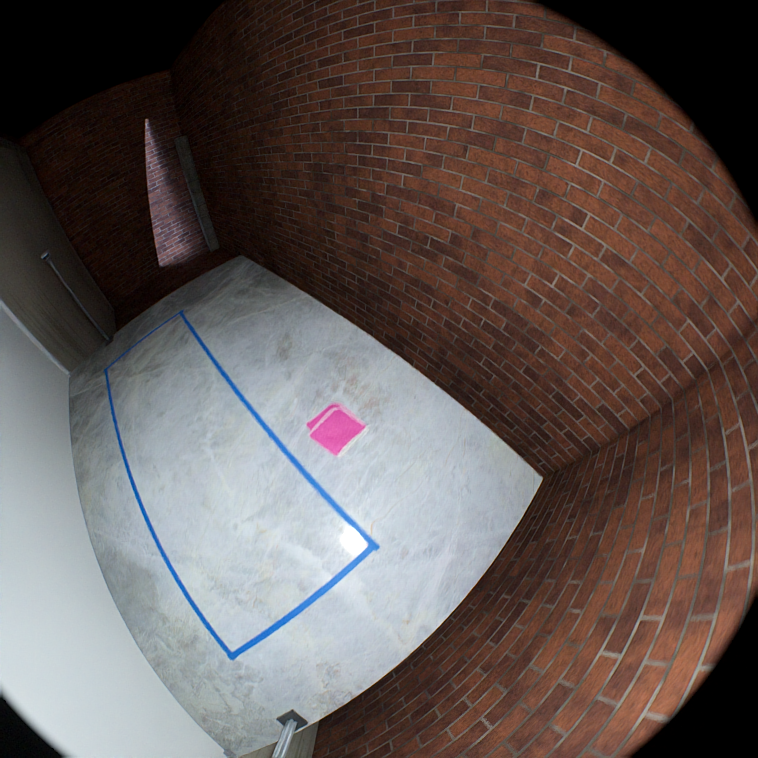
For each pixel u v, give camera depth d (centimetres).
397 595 51.6
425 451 70.8
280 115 90.8
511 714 24.0
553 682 24.5
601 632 25.6
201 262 304.9
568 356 83.1
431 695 50.1
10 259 47.5
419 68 37.5
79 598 32.6
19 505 30.0
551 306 77.6
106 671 22.0
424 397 79.8
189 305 109.5
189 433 74.0
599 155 26.6
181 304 110.7
